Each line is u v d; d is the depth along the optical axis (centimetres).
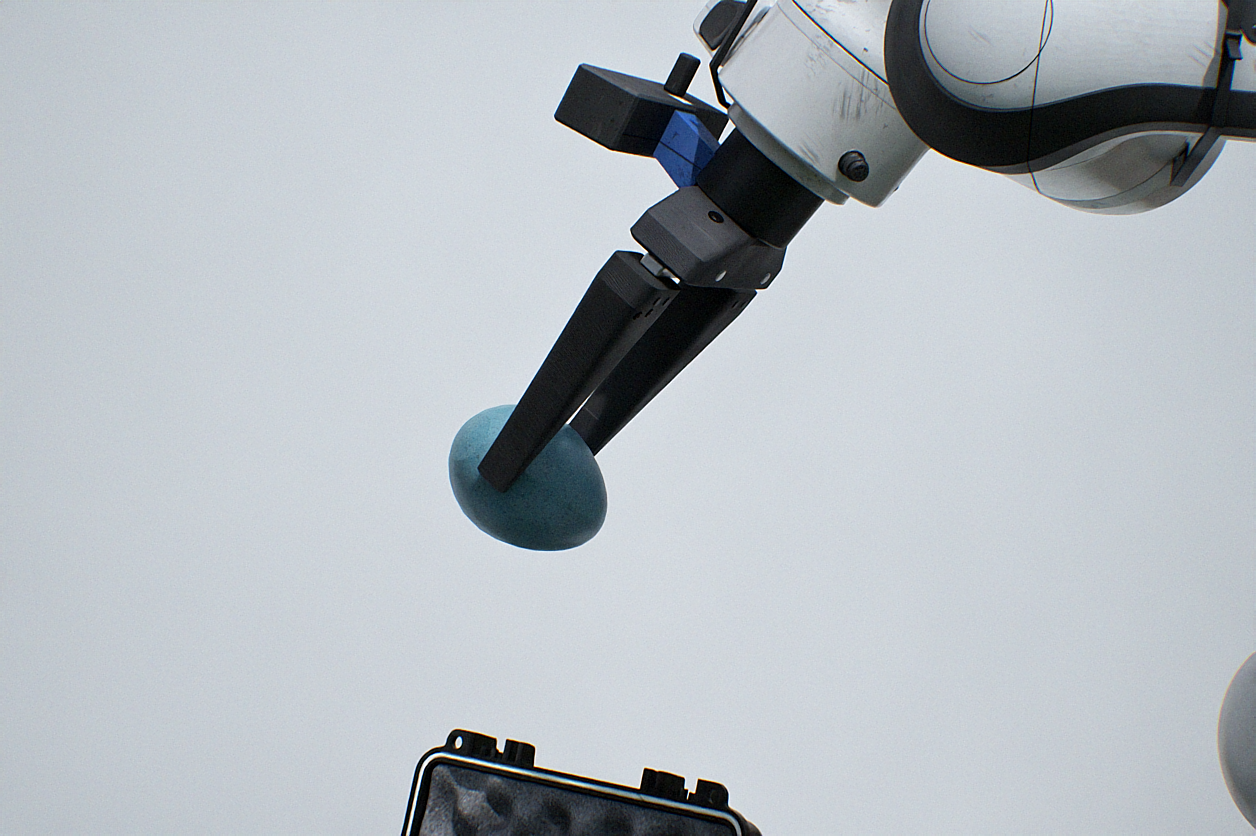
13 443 159.9
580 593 179.4
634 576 181.3
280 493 168.4
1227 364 204.9
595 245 177.7
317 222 168.1
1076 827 201.5
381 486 171.7
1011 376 195.1
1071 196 115.1
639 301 118.5
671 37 179.2
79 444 161.9
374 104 169.3
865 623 190.7
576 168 176.6
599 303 119.2
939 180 190.6
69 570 162.2
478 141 173.0
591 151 177.0
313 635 170.3
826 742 189.9
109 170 161.3
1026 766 198.8
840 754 190.6
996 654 196.6
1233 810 209.0
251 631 168.2
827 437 187.8
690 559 183.3
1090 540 199.9
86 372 161.7
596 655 180.3
